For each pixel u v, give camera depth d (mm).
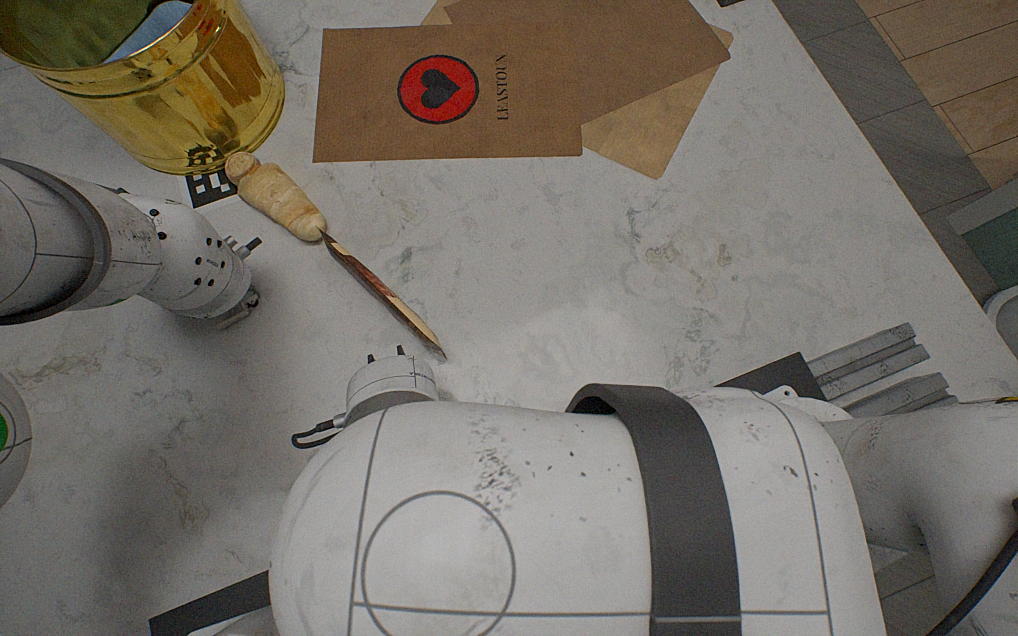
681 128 631
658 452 123
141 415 539
